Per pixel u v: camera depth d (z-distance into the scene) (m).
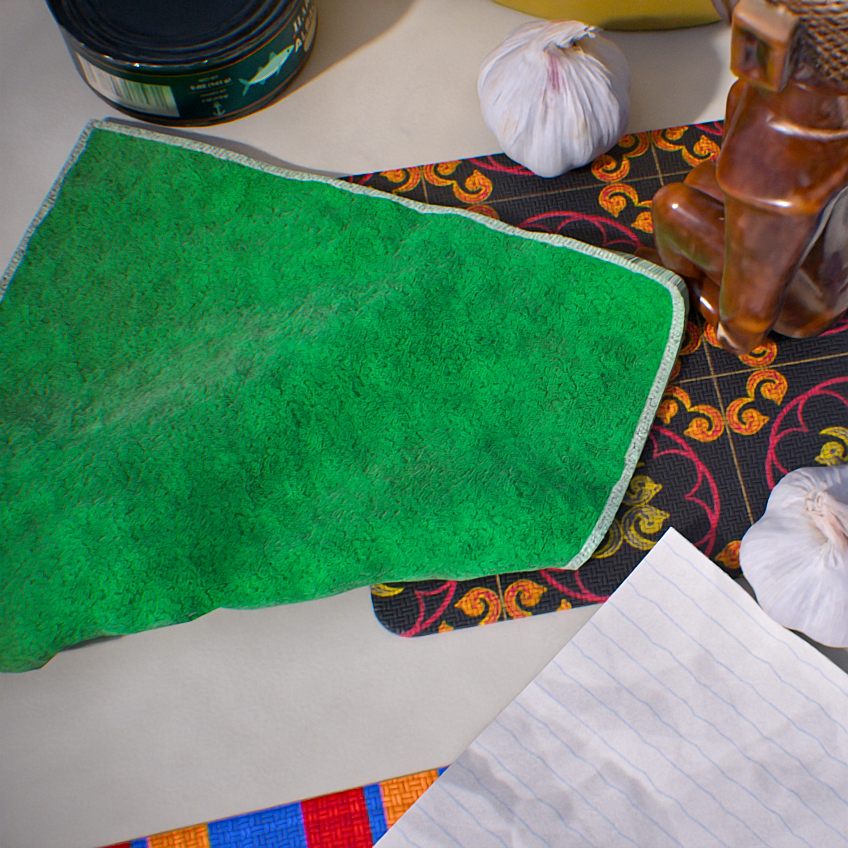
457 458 0.471
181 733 0.446
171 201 0.518
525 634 0.461
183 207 0.517
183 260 0.509
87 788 0.439
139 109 0.528
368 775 0.442
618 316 0.499
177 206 0.517
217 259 0.509
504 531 0.456
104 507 0.441
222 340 0.490
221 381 0.471
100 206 0.517
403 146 0.535
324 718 0.449
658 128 0.541
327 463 0.468
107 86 0.524
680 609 0.462
